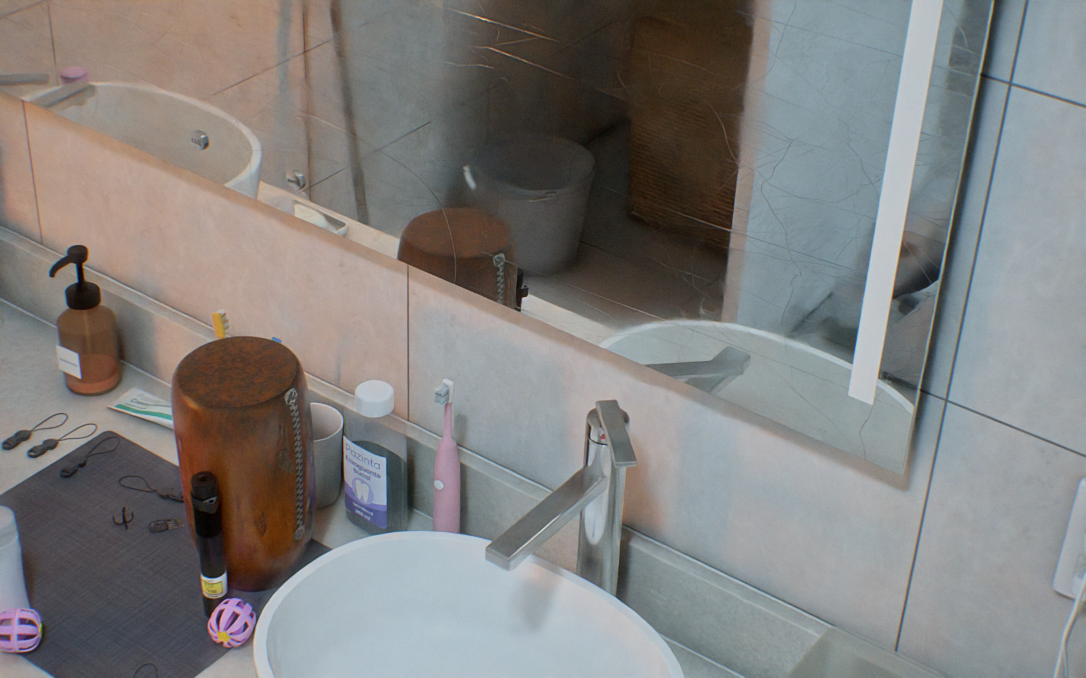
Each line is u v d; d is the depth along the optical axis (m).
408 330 1.927
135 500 2.016
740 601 1.776
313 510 1.873
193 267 2.107
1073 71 1.345
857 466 1.638
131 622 1.851
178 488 2.037
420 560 1.795
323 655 1.766
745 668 1.814
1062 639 1.477
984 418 1.531
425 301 1.891
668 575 1.821
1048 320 1.452
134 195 2.114
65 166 2.172
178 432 1.779
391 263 1.896
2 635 1.828
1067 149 1.376
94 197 2.164
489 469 1.929
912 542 1.639
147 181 2.087
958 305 1.497
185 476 1.810
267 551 1.838
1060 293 1.434
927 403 1.560
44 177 2.208
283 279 2.017
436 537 1.785
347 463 1.949
